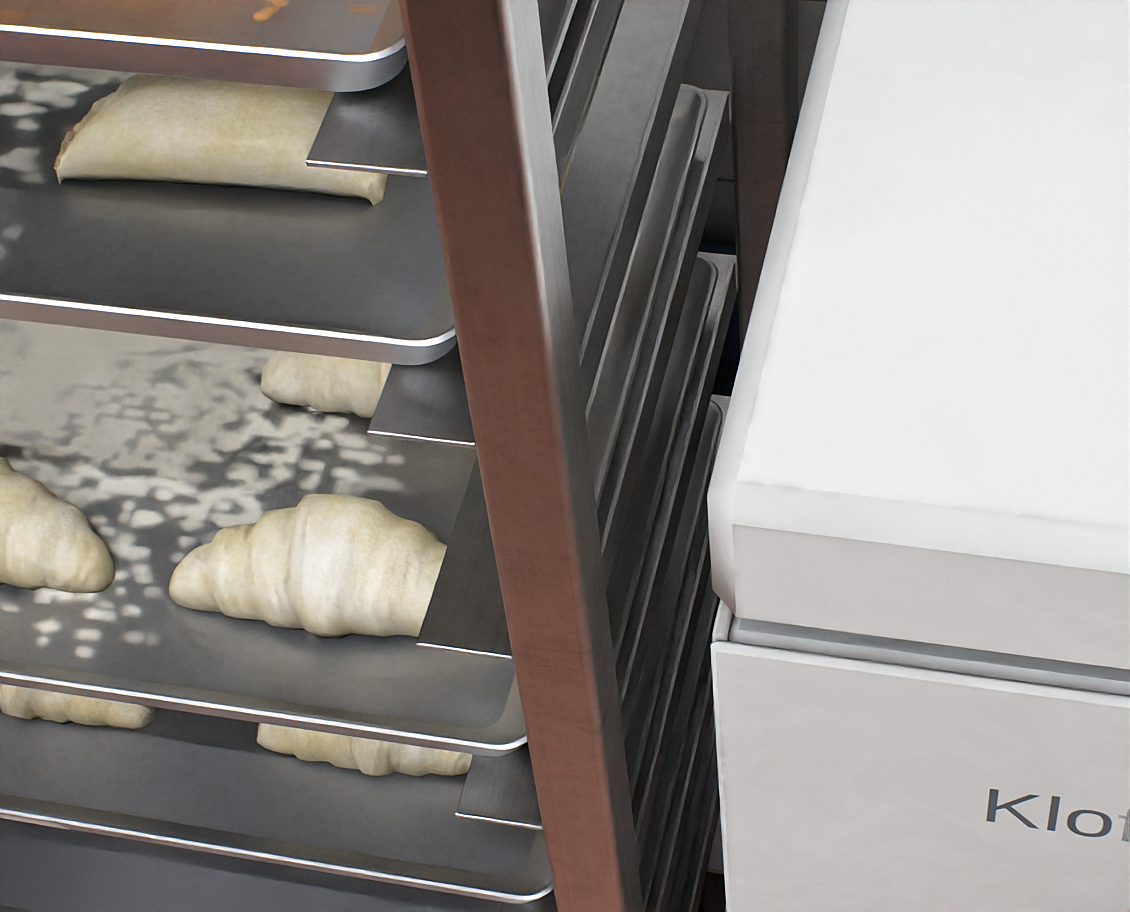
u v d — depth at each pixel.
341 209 0.686
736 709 0.671
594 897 0.811
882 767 0.678
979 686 0.636
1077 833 0.681
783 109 0.976
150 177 0.694
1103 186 0.658
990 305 0.633
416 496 0.874
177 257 0.679
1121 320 0.626
